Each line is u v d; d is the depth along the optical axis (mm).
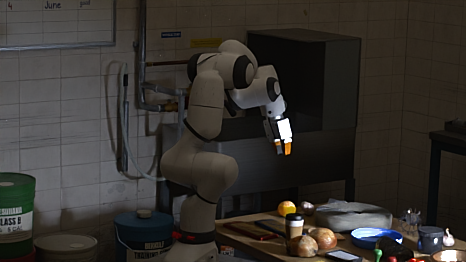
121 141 5802
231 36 6086
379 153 6867
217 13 6007
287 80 6292
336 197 6725
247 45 6092
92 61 5625
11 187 5101
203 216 3523
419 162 6832
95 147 5720
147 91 5840
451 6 6508
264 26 6201
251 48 6111
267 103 3976
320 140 5834
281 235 4031
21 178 5280
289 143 4071
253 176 5622
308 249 3782
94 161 5730
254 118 6205
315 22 6404
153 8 5776
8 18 5317
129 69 5756
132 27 5724
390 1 6706
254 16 6150
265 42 6158
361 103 6711
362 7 6586
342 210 4236
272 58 6205
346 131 5927
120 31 5688
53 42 5473
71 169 5662
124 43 5713
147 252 5502
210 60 3592
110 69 5692
